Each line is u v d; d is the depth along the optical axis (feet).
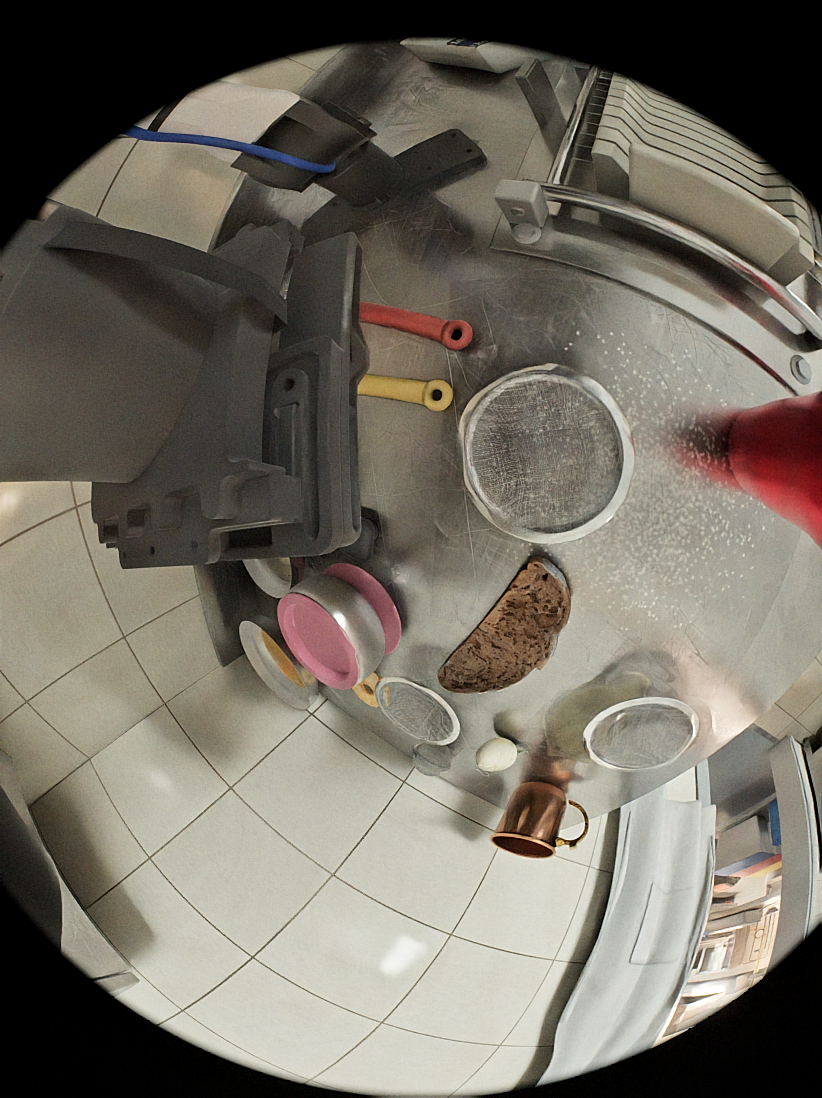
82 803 0.522
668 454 0.496
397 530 0.924
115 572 0.812
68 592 0.614
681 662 0.630
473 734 1.143
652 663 0.678
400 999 0.353
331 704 1.708
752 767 2.630
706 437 0.433
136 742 0.997
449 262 0.517
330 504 0.190
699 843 0.915
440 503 0.820
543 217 0.333
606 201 0.216
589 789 0.967
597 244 0.336
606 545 0.646
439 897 0.906
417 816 1.278
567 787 1.021
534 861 1.119
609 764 0.746
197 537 0.173
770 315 0.188
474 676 0.959
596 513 0.546
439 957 0.602
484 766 0.933
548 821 0.872
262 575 1.235
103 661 0.832
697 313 0.308
